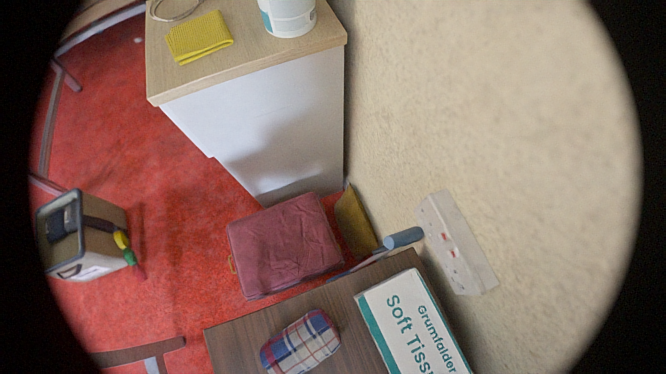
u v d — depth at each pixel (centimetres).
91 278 105.5
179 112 47.7
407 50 33.9
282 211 89.4
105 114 146.4
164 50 45.7
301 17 42.4
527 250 25.3
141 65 161.2
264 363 38.6
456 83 27.3
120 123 143.1
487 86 23.3
